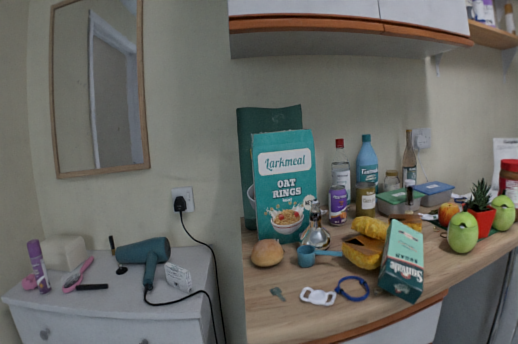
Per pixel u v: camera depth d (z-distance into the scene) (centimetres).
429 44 76.3
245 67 91.9
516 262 55.1
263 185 68.4
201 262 82.2
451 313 85.8
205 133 92.4
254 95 93.3
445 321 89.1
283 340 38.5
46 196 85.8
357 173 92.9
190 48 88.7
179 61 88.7
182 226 94.5
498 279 62.2
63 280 65.4
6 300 49.6
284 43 77.9
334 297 43.4
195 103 90.9
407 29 63.8
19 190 74.1
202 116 91.7
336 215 77.2
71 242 75.1
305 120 96.4
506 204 48.3
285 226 70.2
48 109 82.7
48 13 78.2
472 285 75.2
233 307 100.4
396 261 42.1
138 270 76.4
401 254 43.6
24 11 73.5
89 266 76.7
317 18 62.9
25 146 79.5
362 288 45.7
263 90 93.5
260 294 48.9
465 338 74.7
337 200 76.6
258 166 67.8
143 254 78.1
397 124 101.6
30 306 51.0
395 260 42.3
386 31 63.2
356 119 98.9
